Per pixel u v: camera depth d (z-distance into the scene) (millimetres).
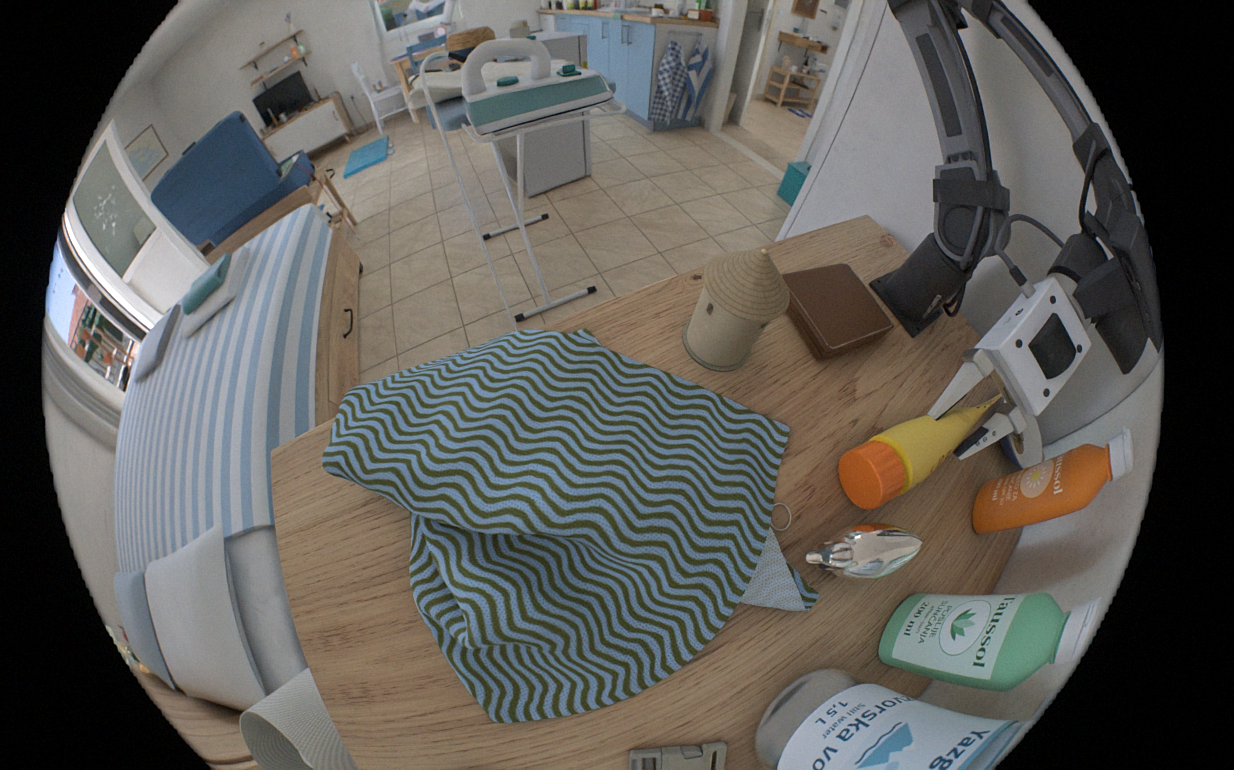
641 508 169
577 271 1434
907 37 124
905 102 237
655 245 1518
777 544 172
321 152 2653
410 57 1777
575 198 1722
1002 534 149
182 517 397
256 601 360
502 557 167
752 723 120
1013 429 119
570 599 159
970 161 131
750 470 196
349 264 1337
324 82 2038
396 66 1991
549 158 1580
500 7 2294
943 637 88
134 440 466
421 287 1415
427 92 353
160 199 491
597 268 1442
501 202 1727
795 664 138
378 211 1784
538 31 1228
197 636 191
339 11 1464
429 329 1294
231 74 1167
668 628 155
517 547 176
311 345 857
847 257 307
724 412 222
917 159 269
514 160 1585
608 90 474
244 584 372
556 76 421
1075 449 78
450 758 106
